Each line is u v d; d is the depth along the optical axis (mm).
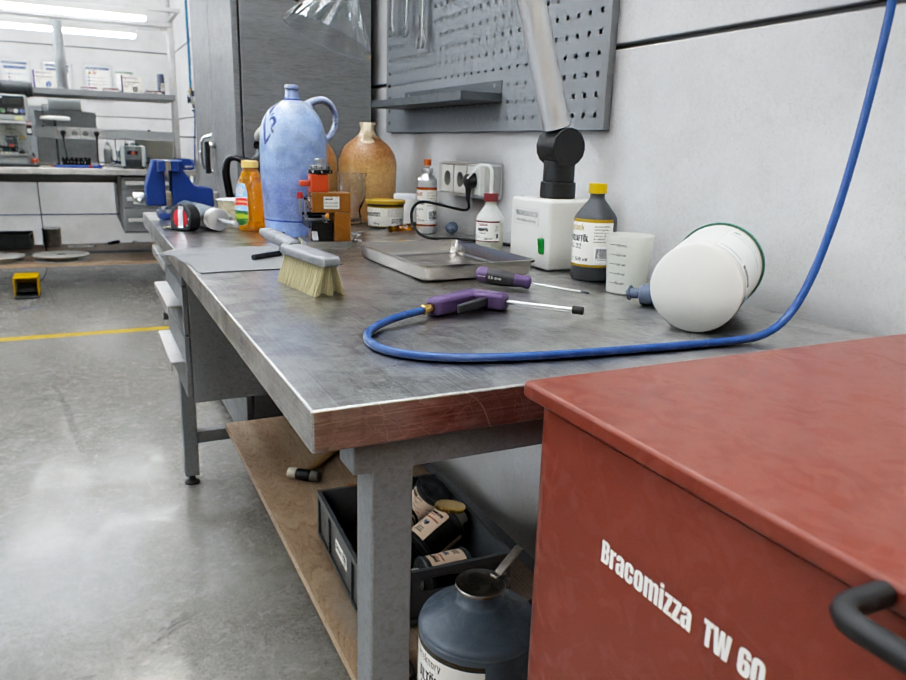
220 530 2165
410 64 2225
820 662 379
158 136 5927
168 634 1706
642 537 497
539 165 1673
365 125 2121
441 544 1590
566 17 1510
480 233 1596
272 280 1215
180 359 1967
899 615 339
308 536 1755
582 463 553
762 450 479
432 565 1465
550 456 592
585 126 1482
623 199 1422
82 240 7576
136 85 5748
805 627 385
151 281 5893
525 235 1439
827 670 375
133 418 3009
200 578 1926
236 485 2450
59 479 2458
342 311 1005
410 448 723
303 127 1699
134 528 2163
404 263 1291
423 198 1899
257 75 2335
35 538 2096
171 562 1995
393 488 725
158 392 3325
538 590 627
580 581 568
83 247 6200
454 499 1720
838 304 1031
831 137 1020
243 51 2301
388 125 2422
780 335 943
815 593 378
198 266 1319
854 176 994
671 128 1292
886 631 301
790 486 428
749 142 1145
